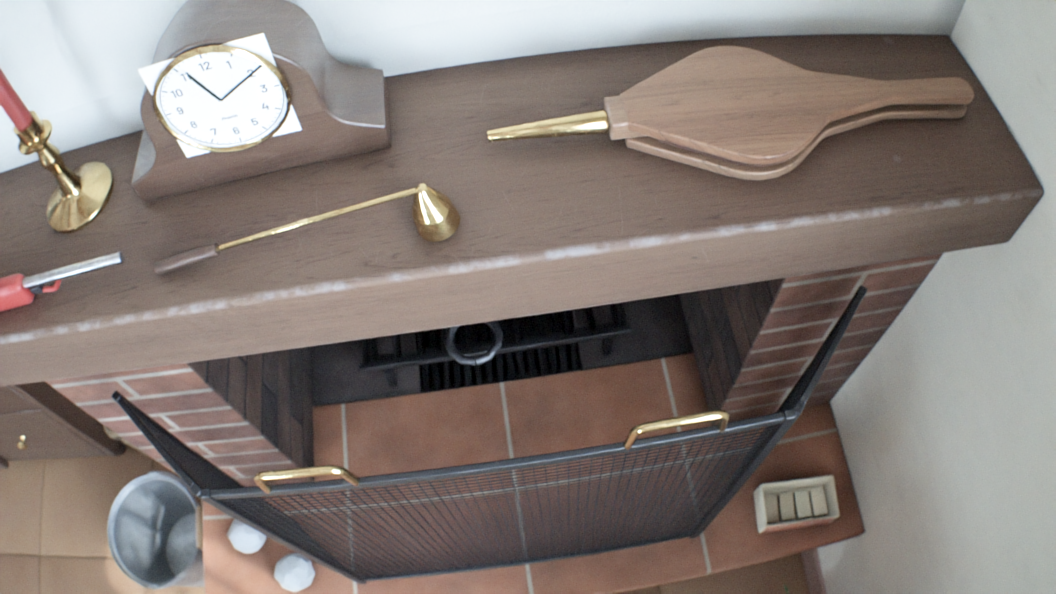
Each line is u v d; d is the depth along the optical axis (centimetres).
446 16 64.7
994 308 74.3
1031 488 67.8
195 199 63.0
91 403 85.4
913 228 63.3
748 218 59.9
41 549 148.1
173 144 57.7
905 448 100.2
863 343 105.7
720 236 59.8
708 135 60.3
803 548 115.1
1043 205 62.4
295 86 55.9
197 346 62.4
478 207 61.1
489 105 67.1
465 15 64.9
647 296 66.7
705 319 122.8
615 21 68.1
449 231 58.7
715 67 64.6
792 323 94.4
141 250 60.3
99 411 87.9
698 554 115.8
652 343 136.1
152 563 141.1
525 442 127.1
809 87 63.3
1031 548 67.1
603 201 61.1
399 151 64.6
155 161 58.9
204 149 58.9
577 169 62.9
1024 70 61.0
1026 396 68.8
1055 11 53.4
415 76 69.6
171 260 57.8
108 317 56.9
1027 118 62.4
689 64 64.8
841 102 62.3
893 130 65.0
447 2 63.4
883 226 62.2
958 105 65.5
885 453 107.2
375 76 65.2
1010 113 65.3
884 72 69.2
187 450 82.9
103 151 67.3
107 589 144.2
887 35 72.5
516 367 146.0
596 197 61.3
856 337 103.0
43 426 132.3
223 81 53.3
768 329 94.8
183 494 144.1
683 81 63.7
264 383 106.4
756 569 147.1
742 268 64.9
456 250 59.0
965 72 69.7
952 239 66.4
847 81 63.8
